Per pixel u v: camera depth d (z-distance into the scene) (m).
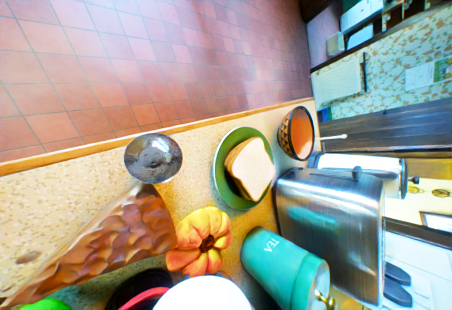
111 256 0.101
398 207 1.163
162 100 0.991
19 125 0.616
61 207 0.128
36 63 0.644
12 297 0.077
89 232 0.096
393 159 0.352
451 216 0.952
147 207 0.117
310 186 0.272
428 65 1.691
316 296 0.189
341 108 2.503
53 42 0.676
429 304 0.315
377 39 1.914
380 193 0.216
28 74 0.630
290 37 2.162
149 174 0.128
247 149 0.236
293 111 0.289
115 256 0.104
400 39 1.780
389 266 0.384
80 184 0.136
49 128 0.670
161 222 0.125
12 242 0.112
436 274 0.363
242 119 0.278
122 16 0.844
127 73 0.861
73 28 0.717
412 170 0.997
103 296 0.147
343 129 1.562
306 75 2.549
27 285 0.080
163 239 0.127
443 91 1.680
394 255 0.429
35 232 0.119
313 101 0.511
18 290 0.079
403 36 1.755
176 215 0.195
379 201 0.203
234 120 0.264
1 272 0.109
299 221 0.287
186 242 0.171
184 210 0.203
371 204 0.201
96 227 0.098
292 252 0.221
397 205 1.163
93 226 0.098
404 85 1.884
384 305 0.334
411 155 0.975
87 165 0.139
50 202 0.124
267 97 1.790
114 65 0.822
